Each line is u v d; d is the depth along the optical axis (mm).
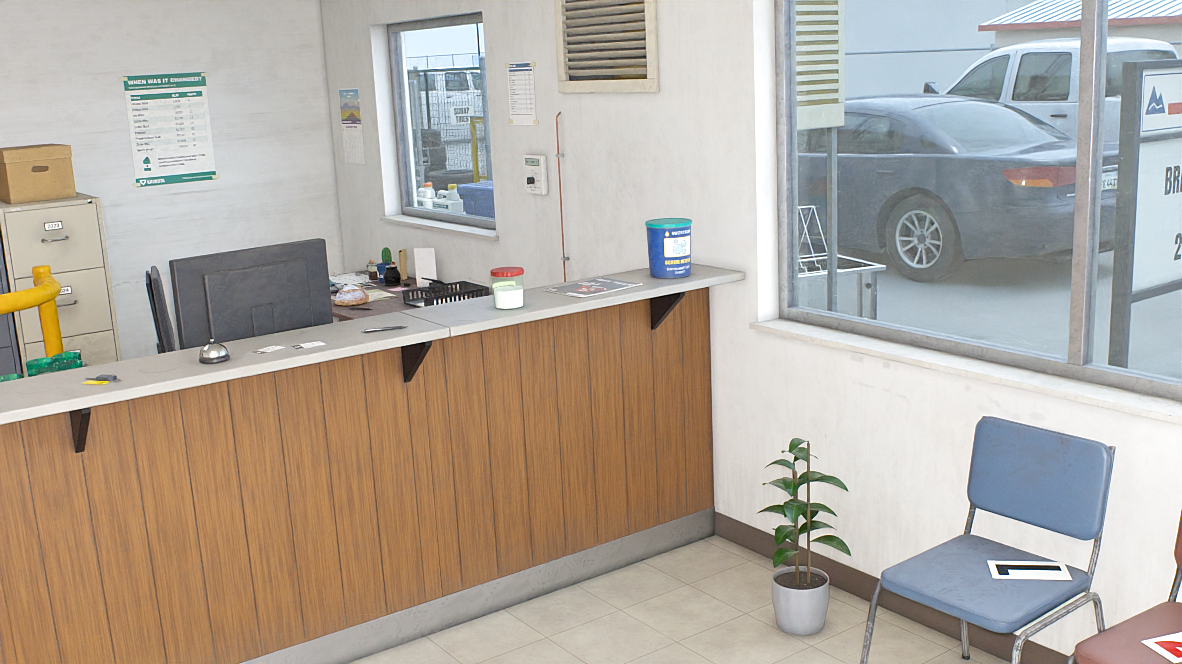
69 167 5743
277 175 6842
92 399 2968
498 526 4020
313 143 6940
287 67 6772
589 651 3764
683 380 4411
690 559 4422
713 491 4597
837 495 4053
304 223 6987
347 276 6531
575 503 4202
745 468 4428
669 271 4155
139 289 6478
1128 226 5707
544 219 5261
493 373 3910
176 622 3398
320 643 3686
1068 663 2762
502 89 5362
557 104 5025
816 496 4139
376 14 6259
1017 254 8714
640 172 4640
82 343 5748
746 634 3825
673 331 4344
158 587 3350
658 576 4290
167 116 6416
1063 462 3137
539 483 4094
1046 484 3177
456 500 3903
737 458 4456
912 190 9635
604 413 4214
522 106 5247
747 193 4162
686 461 4487
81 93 6135
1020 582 3051
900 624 3836
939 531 3706
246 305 3572
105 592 3261
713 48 4175
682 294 4117
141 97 6318
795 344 4096
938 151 9114
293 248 3667
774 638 3789
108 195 6301
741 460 4439
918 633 3770
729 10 4076
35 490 3108
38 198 5676
